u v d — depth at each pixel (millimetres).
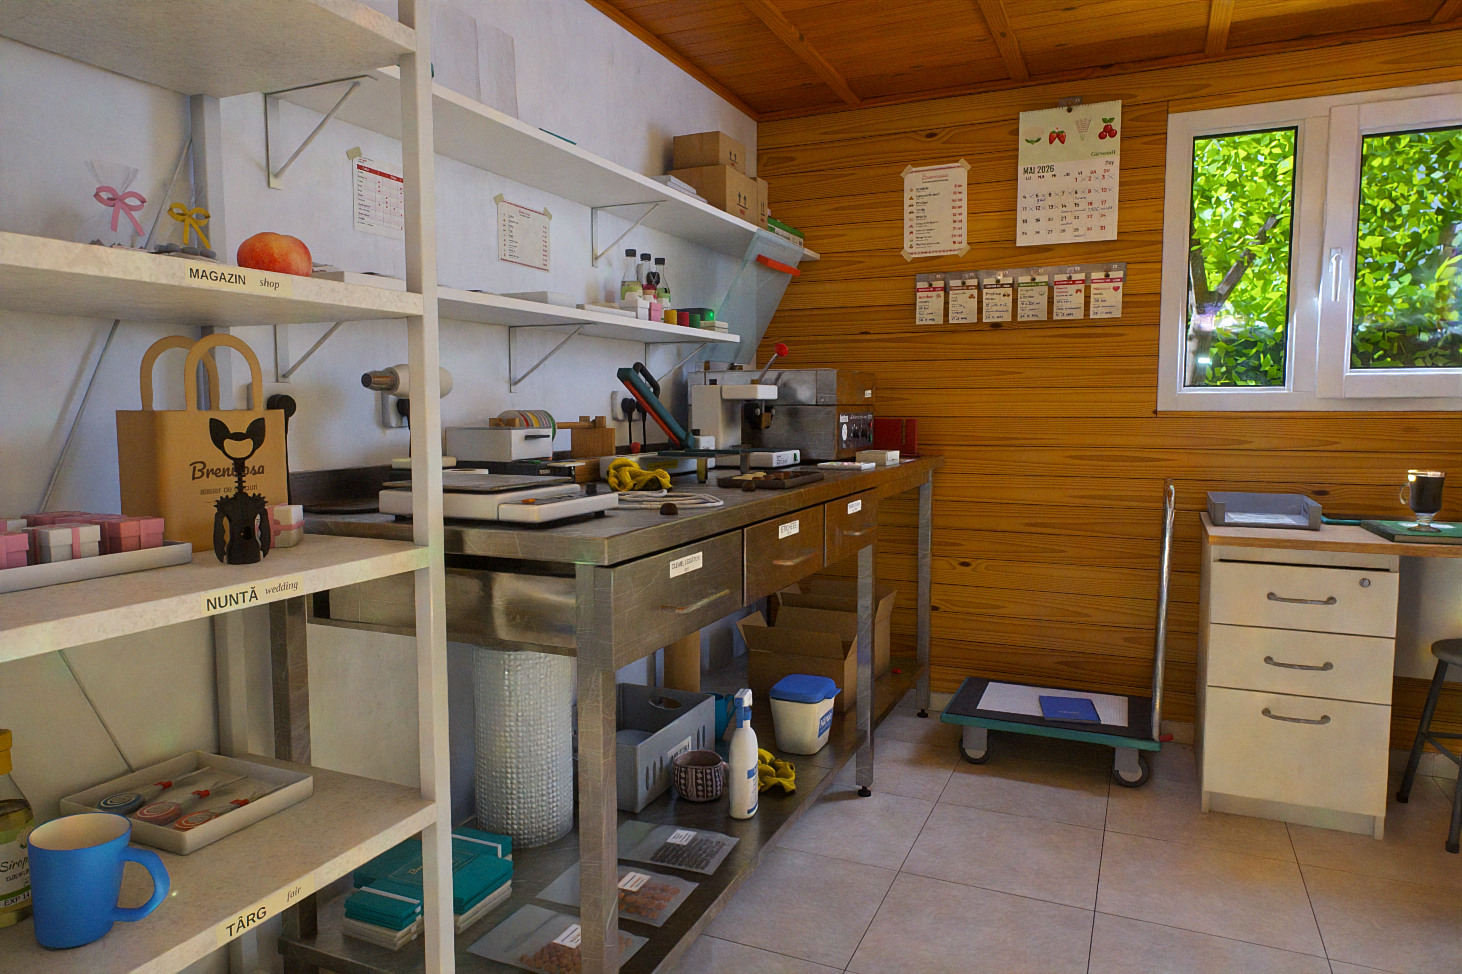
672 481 2138
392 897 1596
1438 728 2732
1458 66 2599
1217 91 2837
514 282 2178
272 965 1630
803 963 1834
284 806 1303
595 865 1323
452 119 1700
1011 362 3137
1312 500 2638
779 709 2399
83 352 1310
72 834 1022
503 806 1893
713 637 3244
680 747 2236
